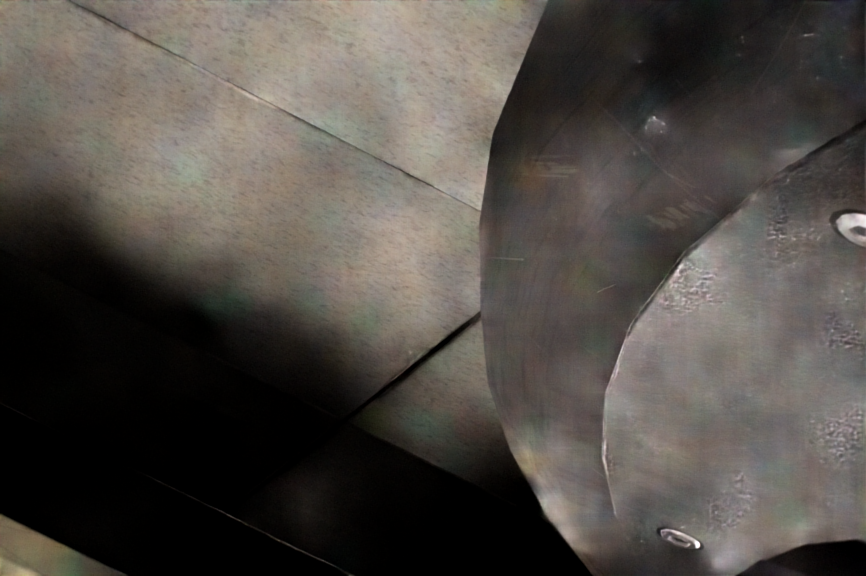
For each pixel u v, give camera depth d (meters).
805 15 0.192
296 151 0.951
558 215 0.257
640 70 0.218
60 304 1.325
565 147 0.242
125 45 0.919
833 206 0.218
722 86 0.209
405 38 0.807
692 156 0.223
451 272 1.009
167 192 1.065
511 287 0.287
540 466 0.349
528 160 0.252
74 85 0.985
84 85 0.980
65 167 1.092
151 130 0.997
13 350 1.478
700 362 0.272
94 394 1.498
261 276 1.124
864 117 0.201
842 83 0.197
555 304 0.278
